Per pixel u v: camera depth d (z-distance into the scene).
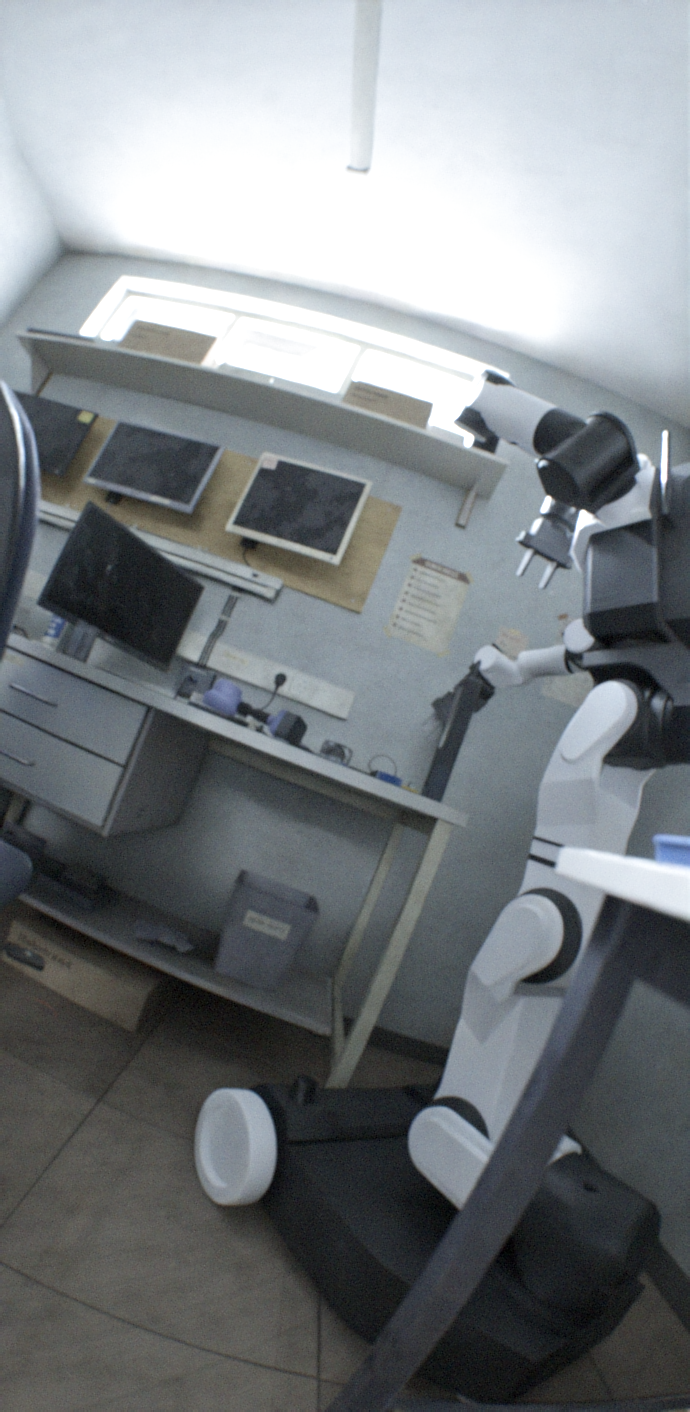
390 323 2.081
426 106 1.169
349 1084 1.346
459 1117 0.702
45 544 1.916
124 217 1.917
